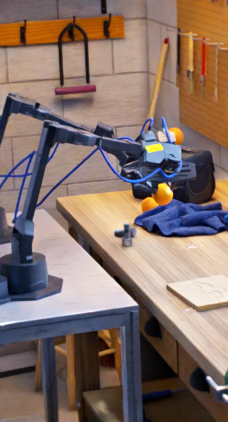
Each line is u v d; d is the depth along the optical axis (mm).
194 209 3804
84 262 3441
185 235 3621
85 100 5167
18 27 4996
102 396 4193
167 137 3390
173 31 4807
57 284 3237
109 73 5166
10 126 5109
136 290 3241
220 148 4427
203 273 3292
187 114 4682
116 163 5272
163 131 3417
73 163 5221
